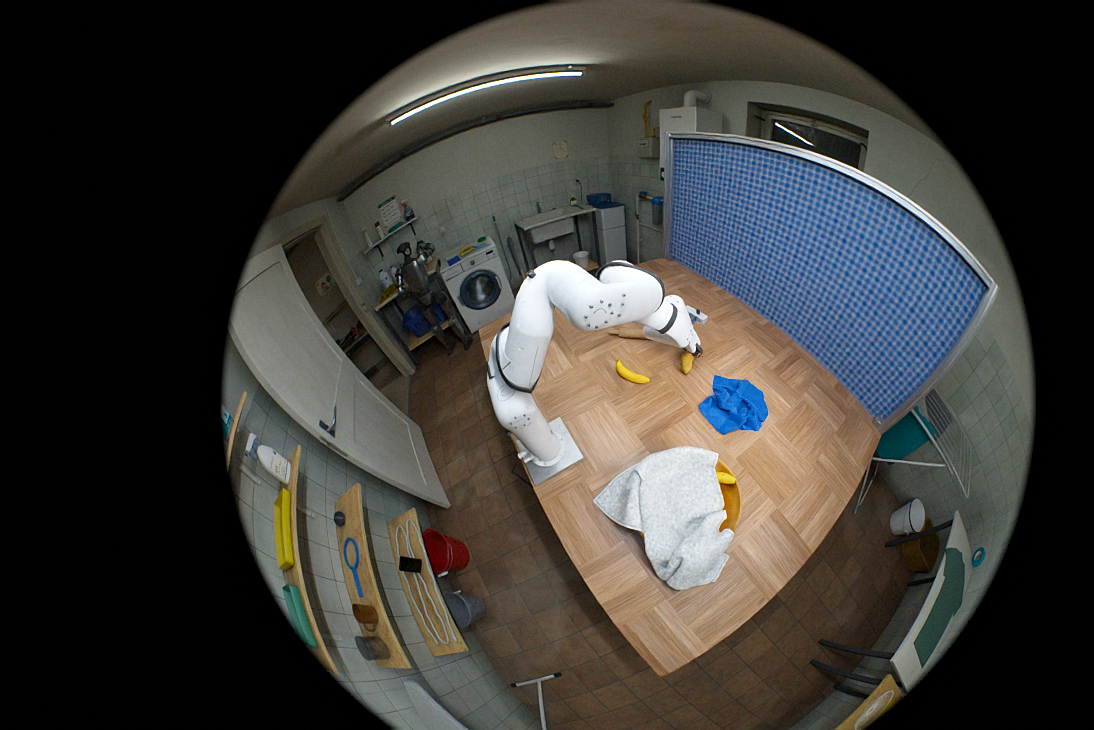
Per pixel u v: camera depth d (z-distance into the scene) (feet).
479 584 3.552
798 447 2.447
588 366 3.230
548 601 3.495
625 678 2.535
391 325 5.590
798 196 2.014
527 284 1.272
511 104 2.987
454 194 5.162
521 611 3.320
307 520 0.941
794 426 2.603
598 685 2.417
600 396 2.953
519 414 1.665
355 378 3.139
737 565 1.827
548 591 3.615
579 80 2.349
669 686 2.367
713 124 3.137
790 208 2.237
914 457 3.144
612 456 2.524
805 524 1.949
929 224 0.640
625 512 1.937
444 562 3.587
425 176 3.928
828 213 1.824
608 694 2.278
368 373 7.040
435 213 5.228
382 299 4.894
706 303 3.977
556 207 7.773
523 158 5.522
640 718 1.843
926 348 1.431
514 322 1.305
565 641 3.012
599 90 3.278
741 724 1.338
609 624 3.260
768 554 1.843
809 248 2.385
